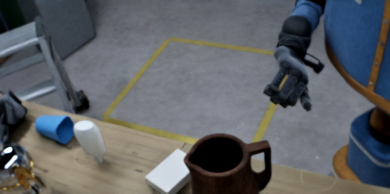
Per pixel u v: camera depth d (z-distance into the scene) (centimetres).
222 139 82.7
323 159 207.8
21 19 334.4
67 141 113.6
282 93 81.8
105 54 311.5
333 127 222.4
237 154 84.1
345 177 123.8
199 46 298.9
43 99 283.3
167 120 248.1
